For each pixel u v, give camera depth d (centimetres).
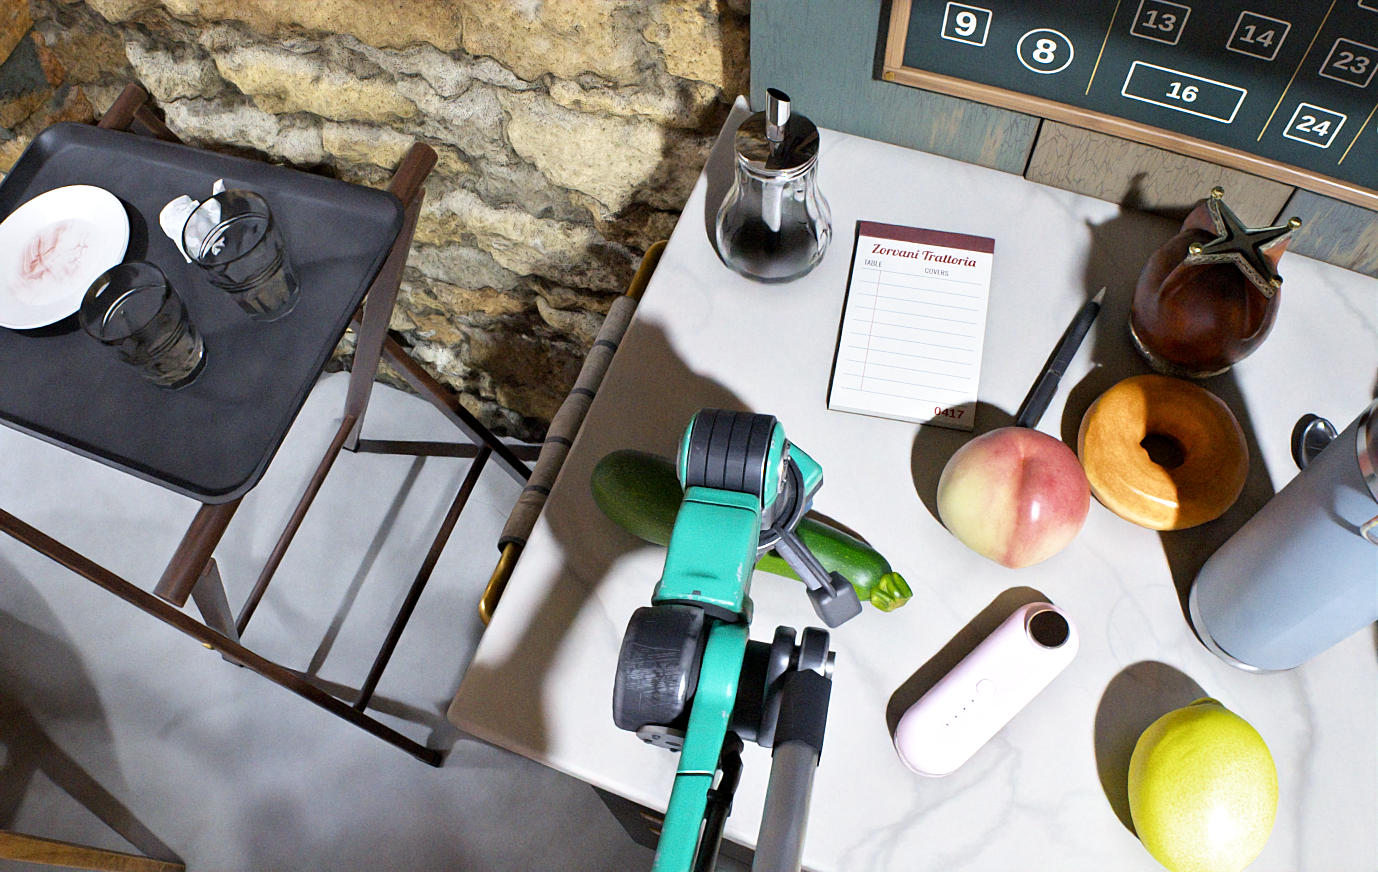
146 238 97.1
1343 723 55.5
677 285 72.4
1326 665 56.8
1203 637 57.4
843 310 69.8
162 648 168.4
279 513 174.5
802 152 61.5
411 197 96.1
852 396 66.5
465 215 117.8
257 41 105.4
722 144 76.5
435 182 117.8
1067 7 57.0
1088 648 59.3
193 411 88.6
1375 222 61.2
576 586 65.2
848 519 64.3
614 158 97.6
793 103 74.6
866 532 63.8
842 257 71.4
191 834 156.2
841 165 74.3
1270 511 49.2
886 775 58.4
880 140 74.4
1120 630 59.4
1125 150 65.4
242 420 87.5
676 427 68.3
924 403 65.7
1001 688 56.6
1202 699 53.7
